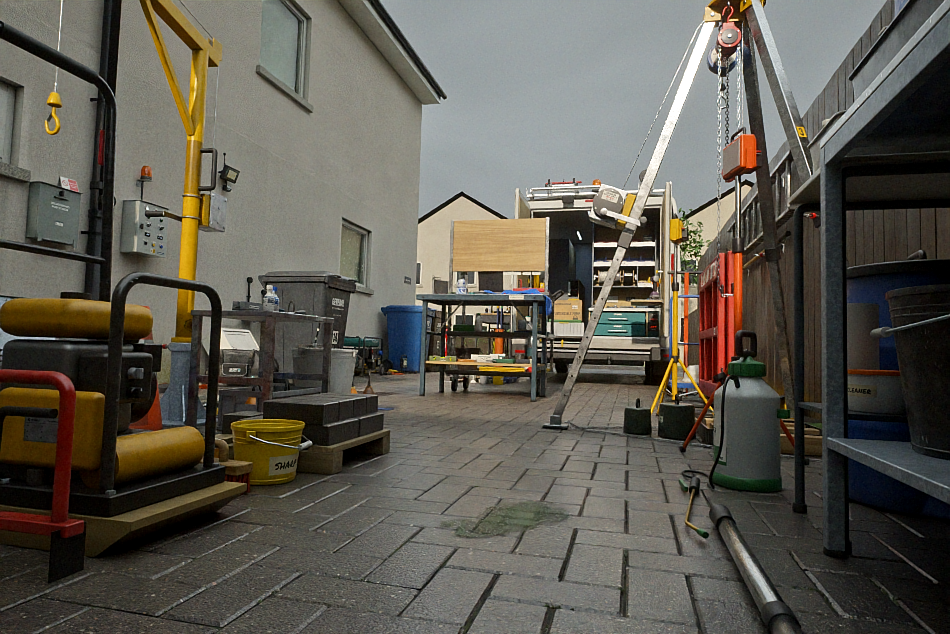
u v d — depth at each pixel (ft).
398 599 2.857
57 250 4.278
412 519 4.197
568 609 2.819
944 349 2.899
